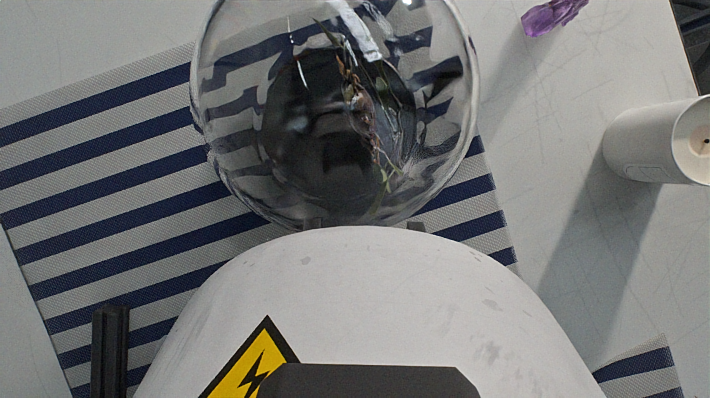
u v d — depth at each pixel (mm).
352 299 53
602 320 332
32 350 337
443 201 321
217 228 324
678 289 329
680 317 331
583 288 329
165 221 324
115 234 325
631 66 313
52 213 324
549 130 318
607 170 321
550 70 314
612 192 322
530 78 314
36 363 338
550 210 324
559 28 311
